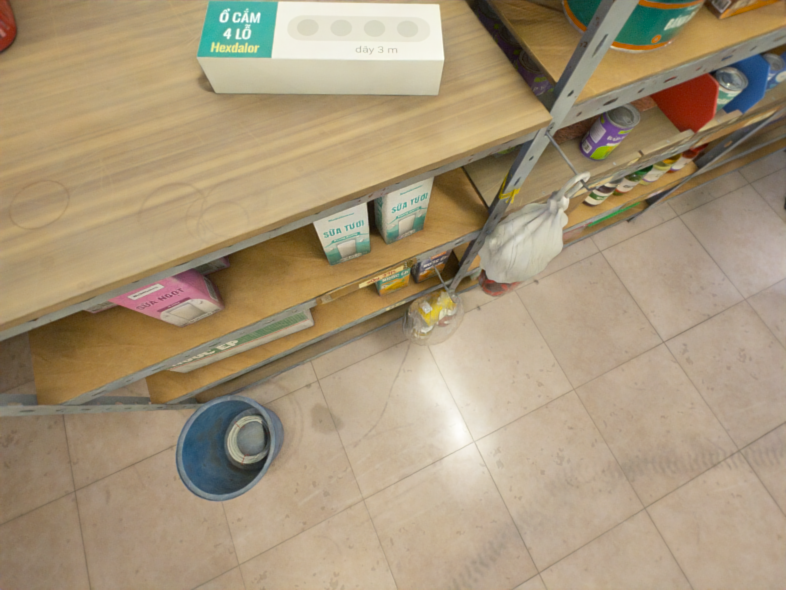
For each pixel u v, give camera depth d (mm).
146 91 443
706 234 1530
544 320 1385
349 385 1285
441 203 780
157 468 1181
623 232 1522
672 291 1440
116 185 398
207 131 426
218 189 400
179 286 543
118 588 1074
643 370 1332
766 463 1239
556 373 1320
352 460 1206
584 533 1155
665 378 1325
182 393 939
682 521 1174
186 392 940
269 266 720
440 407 1269
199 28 481
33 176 399
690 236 1525
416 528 1146
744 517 1183
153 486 1164
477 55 479
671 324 1394
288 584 1089
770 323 1407
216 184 402
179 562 1099
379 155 421
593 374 1322
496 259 642
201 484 991
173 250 374
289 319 867
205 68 411
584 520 1167
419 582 1100
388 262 730
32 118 425
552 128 494
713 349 1366
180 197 395
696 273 1469
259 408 1038
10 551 1096
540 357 1337
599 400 1292
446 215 770
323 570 1103
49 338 661
